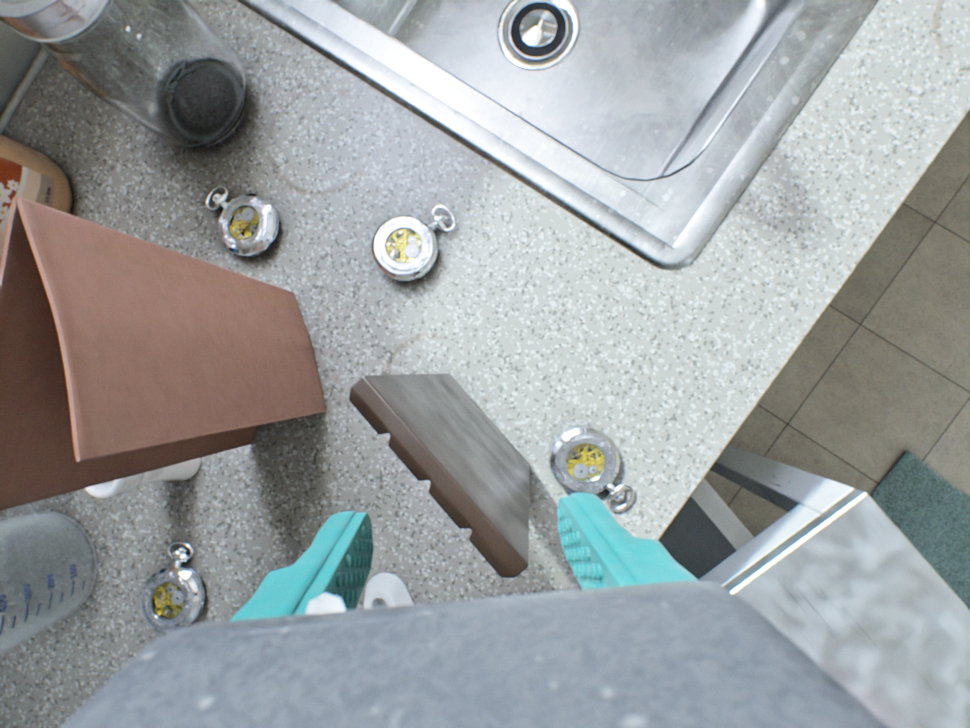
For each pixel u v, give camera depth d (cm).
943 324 112.8
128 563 36.2
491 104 33.4
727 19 48.3
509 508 19.1
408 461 16.2
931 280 113.2
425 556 33.7
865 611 39.6
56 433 19.5
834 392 115.3
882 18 30.9
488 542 15.8
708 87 48.4
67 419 19.8
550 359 32.9
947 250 112.9
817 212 31.1
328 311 34.7
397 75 34.1
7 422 17.4
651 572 8.5
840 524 39.9
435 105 33.7
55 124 37.5
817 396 115.7
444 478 15.9
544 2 50.3
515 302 33.2
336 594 9.4
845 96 31.0
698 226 31.6
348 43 34.6
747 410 31.4
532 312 33.1
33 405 18.2
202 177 36.0
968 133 112.8
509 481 23.0
